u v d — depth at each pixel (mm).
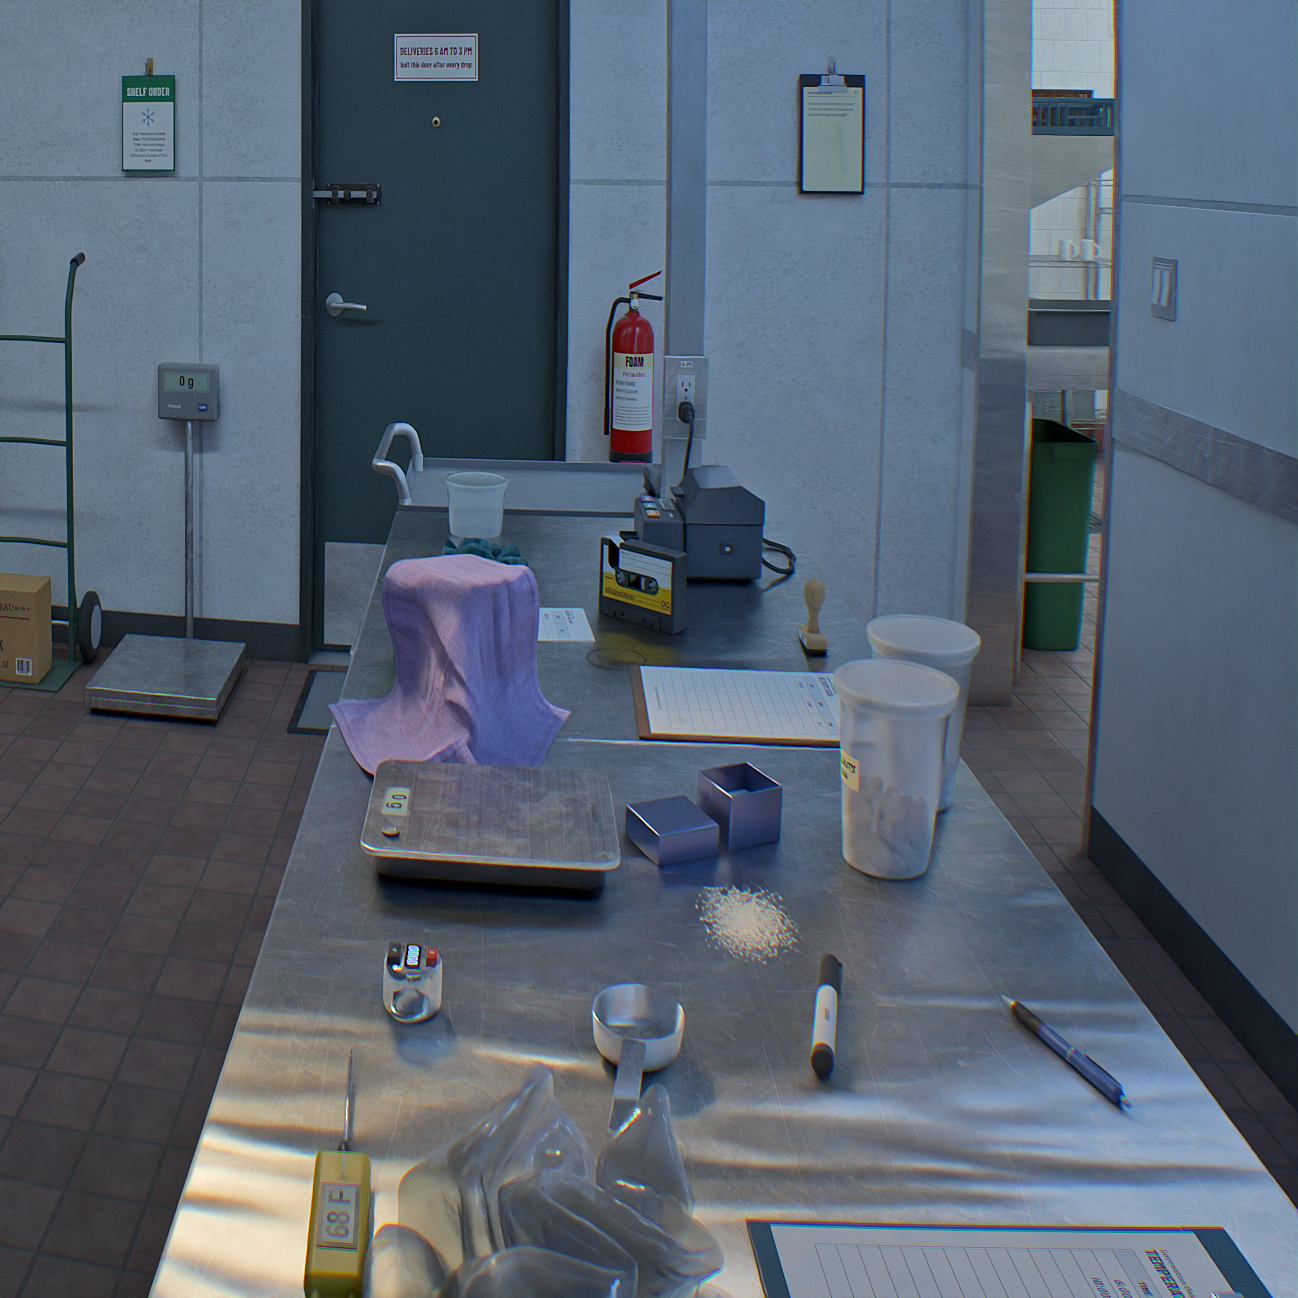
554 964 1096
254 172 4824
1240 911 2466
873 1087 909
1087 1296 701
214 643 4757
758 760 1462
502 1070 962
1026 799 3523
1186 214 2800
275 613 4859
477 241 4768
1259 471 2467
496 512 2737
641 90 4535
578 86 4580
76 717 4342
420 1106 926
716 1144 867
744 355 4489
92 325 4967
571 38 4580
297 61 4780
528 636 1613
